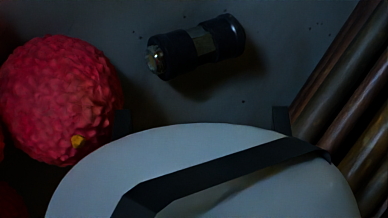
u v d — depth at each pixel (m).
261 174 0.162
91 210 0.157
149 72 0.254
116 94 0.213
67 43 0.209
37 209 0.253
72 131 0.201
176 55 0.240
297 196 0.161
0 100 0.206
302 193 0.163
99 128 0.206
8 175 0.240
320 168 0.175
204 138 0.169
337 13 0.297
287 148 0.168
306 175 0.169
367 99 0.248
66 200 0.166
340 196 0.172
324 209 0.162
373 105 0.262
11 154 0.237
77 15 0.228
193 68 0.248
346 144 0.264
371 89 0.248
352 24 0.266
